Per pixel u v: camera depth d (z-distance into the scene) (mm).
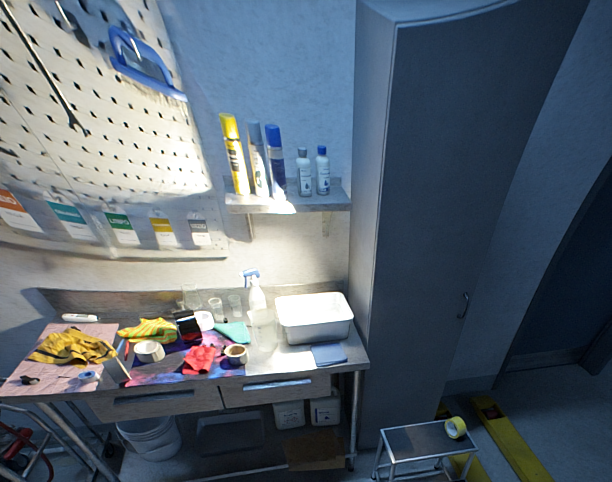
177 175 1476
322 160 1449
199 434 2158
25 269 1658
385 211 1319
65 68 1335
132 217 1541
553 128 1719
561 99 1670
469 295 1660
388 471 2300
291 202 1451
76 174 1455
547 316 2677
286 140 1490
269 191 1470
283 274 1848
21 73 1344
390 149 1199
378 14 1181
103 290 1737
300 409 2155
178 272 1738
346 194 1549
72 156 1430
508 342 2555
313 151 1529
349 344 1706
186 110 1348
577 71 1640
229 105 1411
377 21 1189
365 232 1509
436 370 1961
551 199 1912
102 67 1332
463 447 1811
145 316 1747
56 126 1393
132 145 1418
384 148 1199
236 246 1708
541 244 2069
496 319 2379
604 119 1770
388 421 2187
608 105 1745
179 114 1385
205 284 1801
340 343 1691
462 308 1703
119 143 1414
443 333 1786
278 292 1893
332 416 2221
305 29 1361
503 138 1269
